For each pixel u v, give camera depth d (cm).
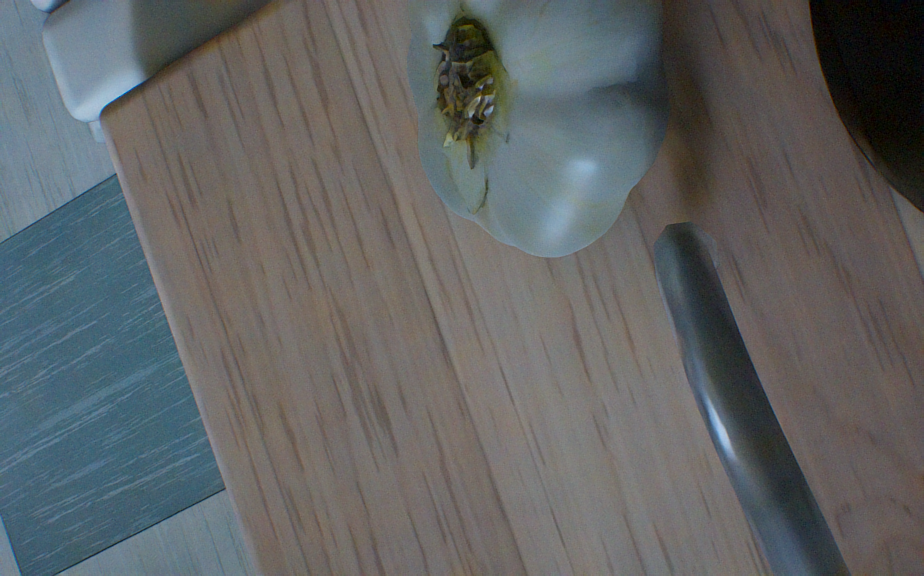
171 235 22.4
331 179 21.5
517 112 16.8
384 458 21.5
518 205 17.2
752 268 19.7
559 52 16.3
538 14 16.3
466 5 17.4
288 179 21.7
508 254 20.7
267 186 21.8
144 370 124.2
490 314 20.9
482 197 17.9
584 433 20.6
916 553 19.3
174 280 22.4
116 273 124.4
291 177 21.7
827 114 19.3
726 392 14.4
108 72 24.5
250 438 22.2
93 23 24.5
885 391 19.3
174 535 124.4
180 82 22.1
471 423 21.1
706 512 20.1
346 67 21.3
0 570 130.0
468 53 17.2
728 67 19.6
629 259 20.2
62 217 125.7
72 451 126.9
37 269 126.8
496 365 20.9
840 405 19.5
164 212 22.4
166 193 22.3
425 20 18.2
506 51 16.8
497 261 20.8
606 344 20.4
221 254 22.1
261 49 21.7
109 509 126.2
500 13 16.9
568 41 16.2
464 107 17.4
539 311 20.7
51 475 127.7
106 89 24.6
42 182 126.1
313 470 21.9
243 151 21.9
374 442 21.6
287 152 21.7
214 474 122.8
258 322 22.0
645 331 20.2
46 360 127.1
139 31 24.3
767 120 19.5
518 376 20.8
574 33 16.1
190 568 124.2
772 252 19.6
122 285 124.3
